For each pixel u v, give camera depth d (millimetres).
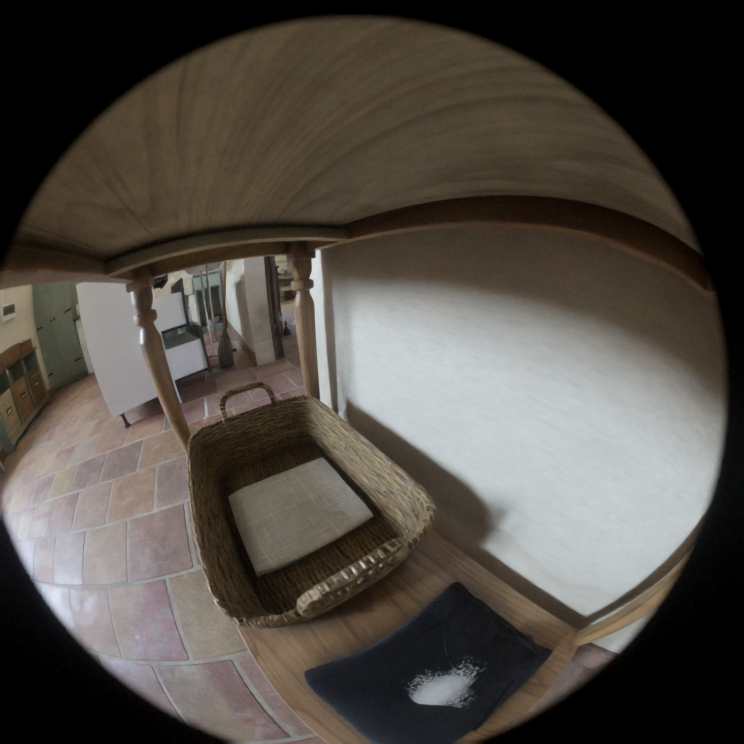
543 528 203
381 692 86
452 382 296
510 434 237
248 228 219
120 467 621
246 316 1481
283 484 405
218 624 258
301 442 546
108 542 318
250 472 454
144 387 922
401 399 395
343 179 122
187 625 224
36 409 740
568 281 135
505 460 249
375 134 63
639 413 94
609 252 85
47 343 1053
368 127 57
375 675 110
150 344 303
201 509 255
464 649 128
